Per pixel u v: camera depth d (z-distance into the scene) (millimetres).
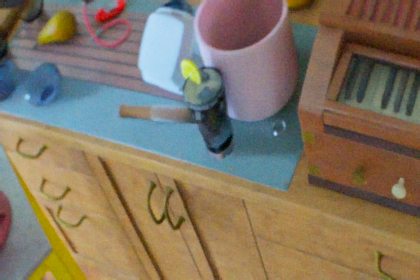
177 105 1398
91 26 1600
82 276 1944
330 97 1057
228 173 1285
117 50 1528
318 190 1228
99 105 1453
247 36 1374
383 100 1069
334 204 1207
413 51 1066
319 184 1212
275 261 1504
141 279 2009
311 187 1234
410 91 1065
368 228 1172
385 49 1093
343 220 1190
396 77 1099
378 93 1090
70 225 1821
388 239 1168
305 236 1358
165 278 1930
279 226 1375
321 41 1091
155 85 1440
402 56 1070
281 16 1294
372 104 1081
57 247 1806
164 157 1341
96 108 1450
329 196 1217
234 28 1348
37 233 1323
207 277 1755
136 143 1371
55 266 1339
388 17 1082
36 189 1857
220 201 1425
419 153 1025
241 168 1283
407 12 1071
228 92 1245
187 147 1336
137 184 1544
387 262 1289
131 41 1532
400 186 1076
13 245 1323
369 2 1108
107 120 1424
